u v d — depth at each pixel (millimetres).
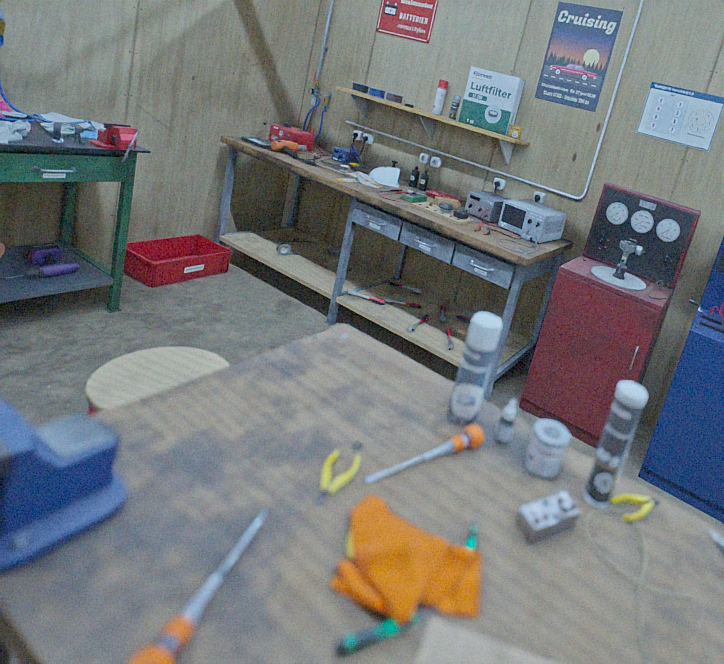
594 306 2463
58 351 2164
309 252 3551
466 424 1016
